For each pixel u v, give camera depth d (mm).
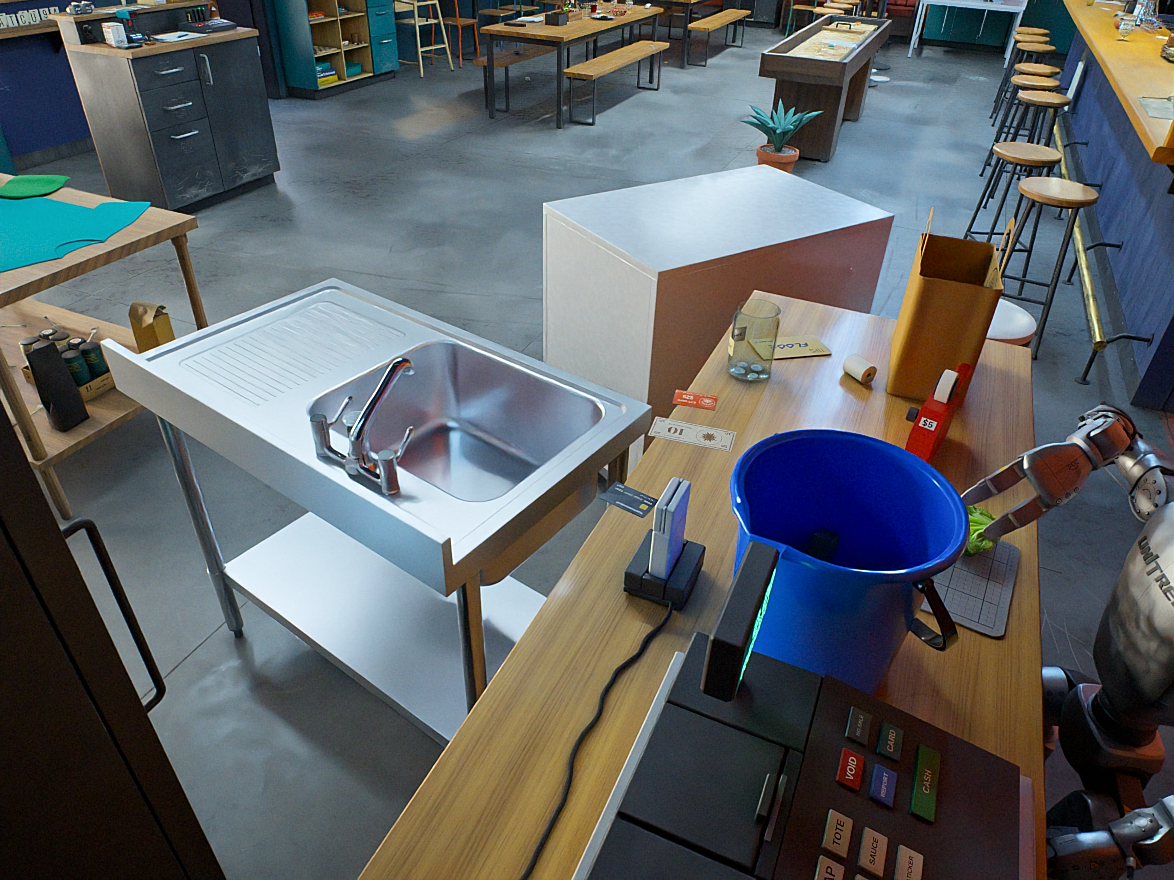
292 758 1920
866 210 2594
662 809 704
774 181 2816
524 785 893
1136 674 1067
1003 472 1134
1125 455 1209
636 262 2191
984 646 1082
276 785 1861
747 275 2321
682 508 1085
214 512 2646
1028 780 803
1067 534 2707
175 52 4457
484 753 924
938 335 1527
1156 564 1039
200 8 4792
